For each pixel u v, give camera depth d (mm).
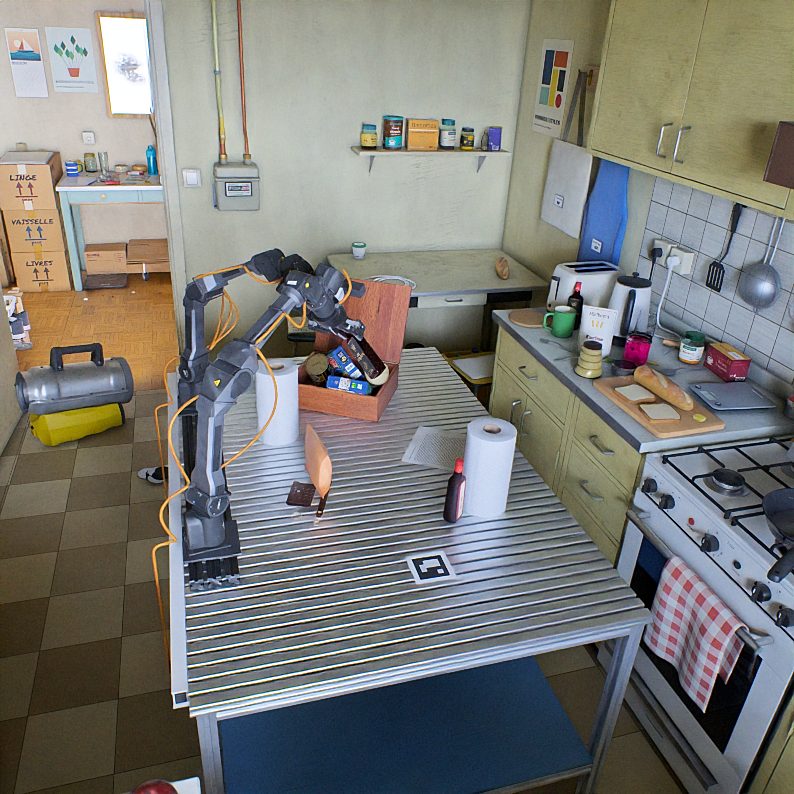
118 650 2276
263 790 1650
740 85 1825
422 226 3826
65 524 2820
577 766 1750
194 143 3308
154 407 3695
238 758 1719
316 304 1653
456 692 1924
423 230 3838
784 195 1724
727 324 2382
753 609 1567
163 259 5247
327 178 3561
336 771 1702
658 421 1954
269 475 1951
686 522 1770
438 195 3771
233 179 3271
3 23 4776
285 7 3158
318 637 1438
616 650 1615
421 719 1843
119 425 3516
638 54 2206
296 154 3464
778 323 2175
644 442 1891
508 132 3722
